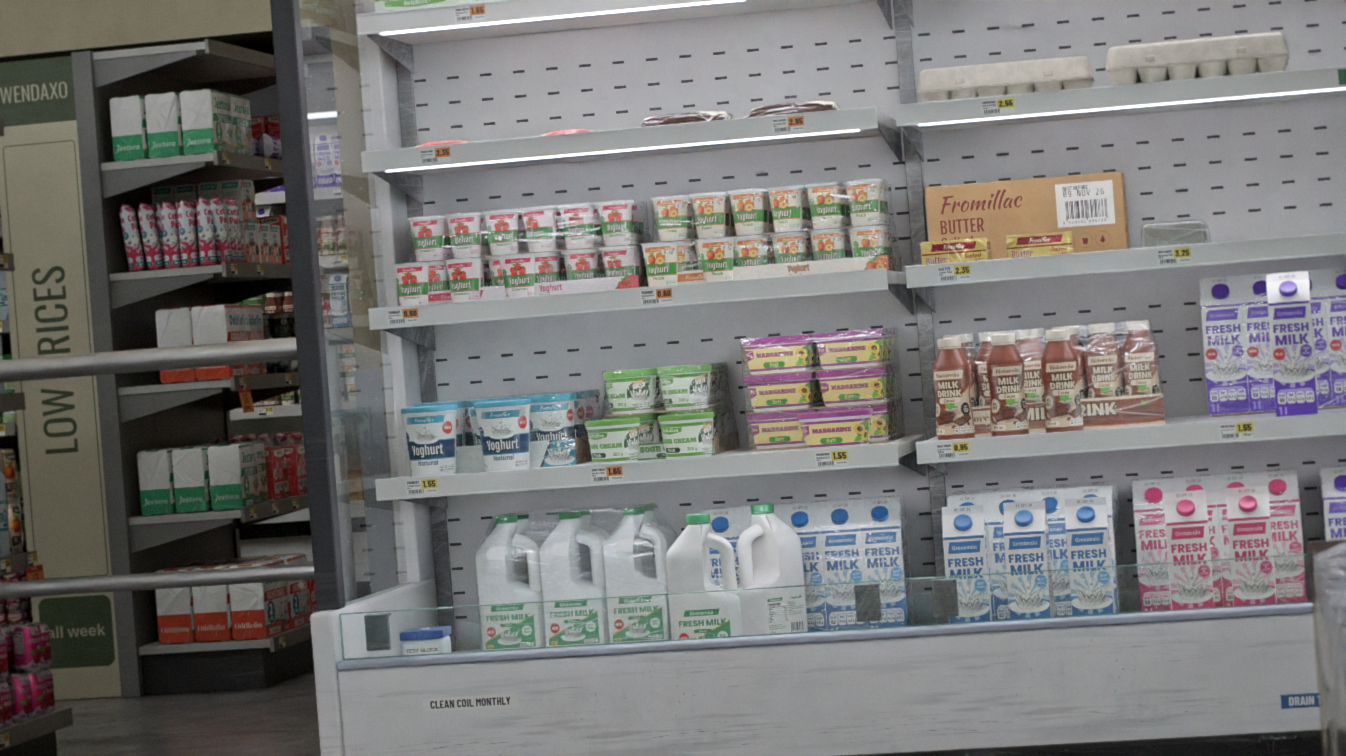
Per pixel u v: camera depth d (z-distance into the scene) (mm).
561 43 5815
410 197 5860
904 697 5045
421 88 5863
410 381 5801
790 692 5076
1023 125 5673
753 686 5087
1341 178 5579
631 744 5124
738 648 5091
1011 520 5197
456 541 5875
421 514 5810
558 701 5143
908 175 5700
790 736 5078
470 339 5860
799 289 5313
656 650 5109
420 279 5488
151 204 9866
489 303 5405
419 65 5862
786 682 5077
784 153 5749
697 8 5590
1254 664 4948
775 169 5753
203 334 9746
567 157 5644
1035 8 5664
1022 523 5174
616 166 5804
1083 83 5422
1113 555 5382
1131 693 4983
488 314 5406
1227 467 5628
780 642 5073
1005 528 5188
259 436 10545
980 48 5683
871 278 5291
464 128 5851
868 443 5352
